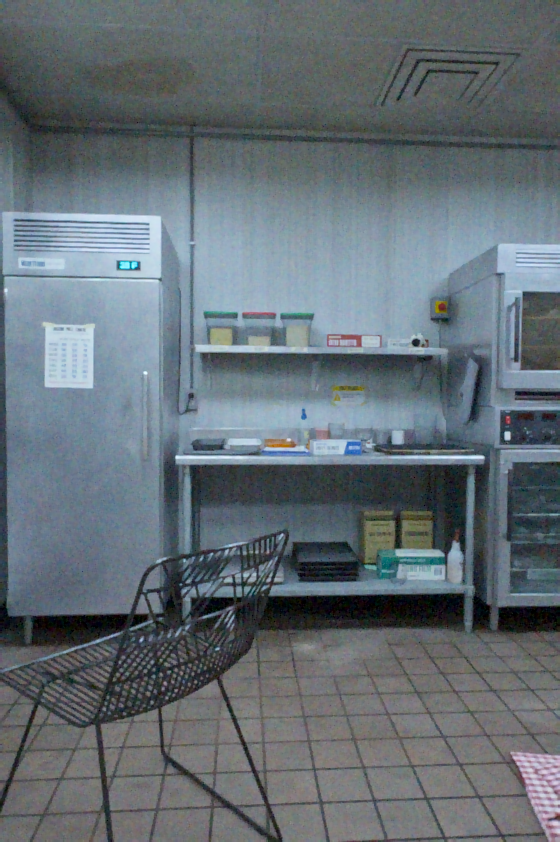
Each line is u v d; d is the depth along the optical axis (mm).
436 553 3142
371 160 3558
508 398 2967
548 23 2523
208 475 3569
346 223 3563
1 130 2994
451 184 3595
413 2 2393
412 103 3169
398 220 3584
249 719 2196
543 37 2612
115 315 2719
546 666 2654
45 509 2733
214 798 1764
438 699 2353
